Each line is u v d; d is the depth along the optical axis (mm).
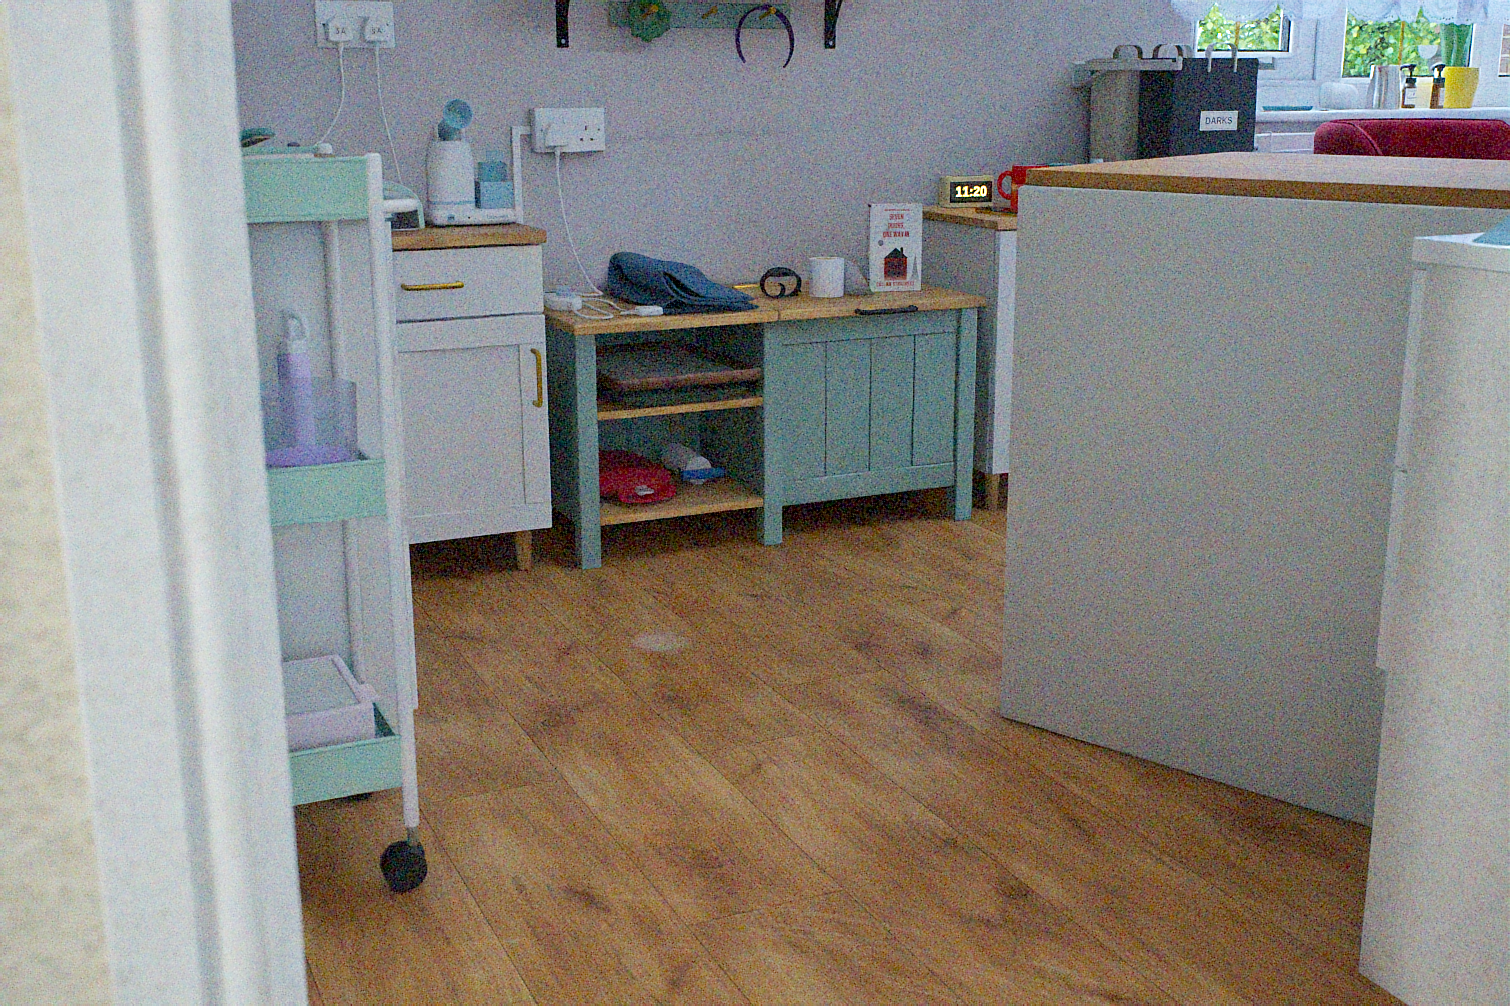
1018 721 2378
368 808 2106
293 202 1681
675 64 3405
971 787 2165
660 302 3105
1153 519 2166
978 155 3755
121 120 555
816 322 3213
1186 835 2027
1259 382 2030
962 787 2165
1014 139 3785
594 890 1894
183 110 561
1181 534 2142
